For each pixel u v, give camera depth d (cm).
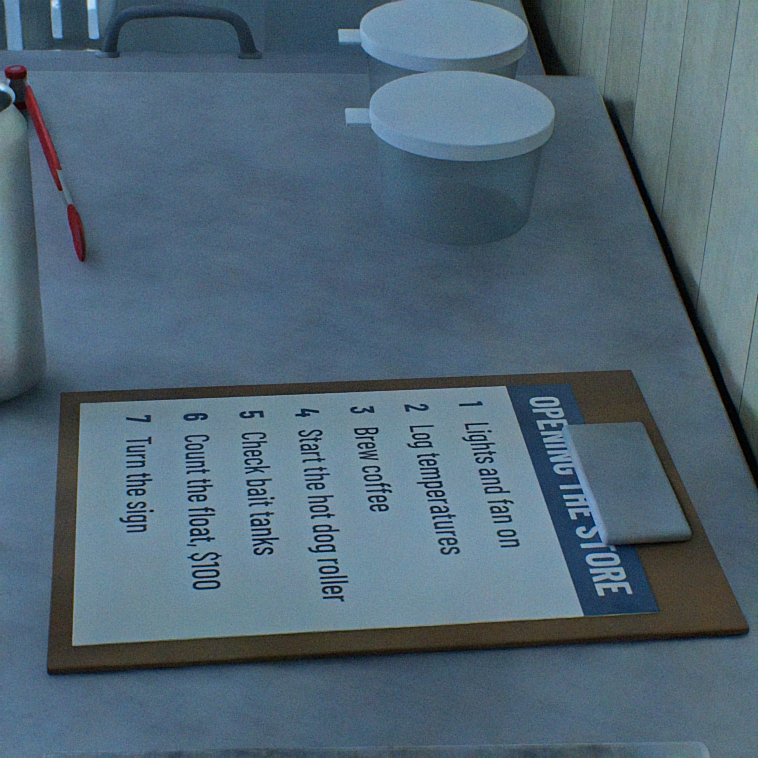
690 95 113.9
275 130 129.4
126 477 91.4
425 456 93.8
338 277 111.0
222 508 89.4
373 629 82.0
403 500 90.4
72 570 85.0
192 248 113.7
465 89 117.5
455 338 105.2
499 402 98.5
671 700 79.1
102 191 120.2
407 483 91.7
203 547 86.7
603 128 131.5
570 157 127.1
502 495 91.1
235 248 113.9
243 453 93.6
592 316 107.9
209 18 150.6
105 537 87.1
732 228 103.6
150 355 102.5
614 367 103.0
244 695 78.5
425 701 78.6
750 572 87.1
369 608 83.1
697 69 112.0
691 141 113.7
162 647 80.5
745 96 100.7
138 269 111.1
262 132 129.1
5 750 75.2
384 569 85.6
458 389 99.5
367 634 81.7
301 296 108.9
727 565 87.5
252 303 108.0
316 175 123.3
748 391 100.2
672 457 95.3
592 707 78.6
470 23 127.8
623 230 117.7
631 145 132.6
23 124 91.6
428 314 107.5
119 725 76.7
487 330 106.1
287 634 81.5
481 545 87.5
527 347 104.6
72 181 121.3
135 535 87.3
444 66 122.4
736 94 102.7
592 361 103.4
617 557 87.0
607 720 77.9
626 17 134.3
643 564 86.7
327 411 97.2
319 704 78.2
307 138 128.4
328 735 76.6
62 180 116.5
